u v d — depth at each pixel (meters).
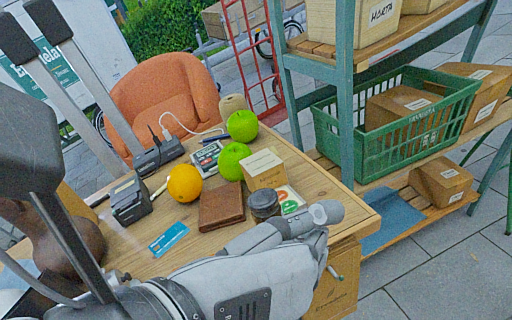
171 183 0.499
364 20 0.443
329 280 0.427
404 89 0.778
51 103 2.212
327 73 0.528
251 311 0.166
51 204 0.079
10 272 0.601
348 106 0.536
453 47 2.050
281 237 0.178
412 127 0.693
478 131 0.764
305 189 0.474
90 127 0.634
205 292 0.146
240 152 0.479
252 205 0.340
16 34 0.479
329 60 0.539
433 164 1.059
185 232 0.504
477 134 0.759
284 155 0.550
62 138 2.624
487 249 1.068
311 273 0.180
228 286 0.151
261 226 0.176
